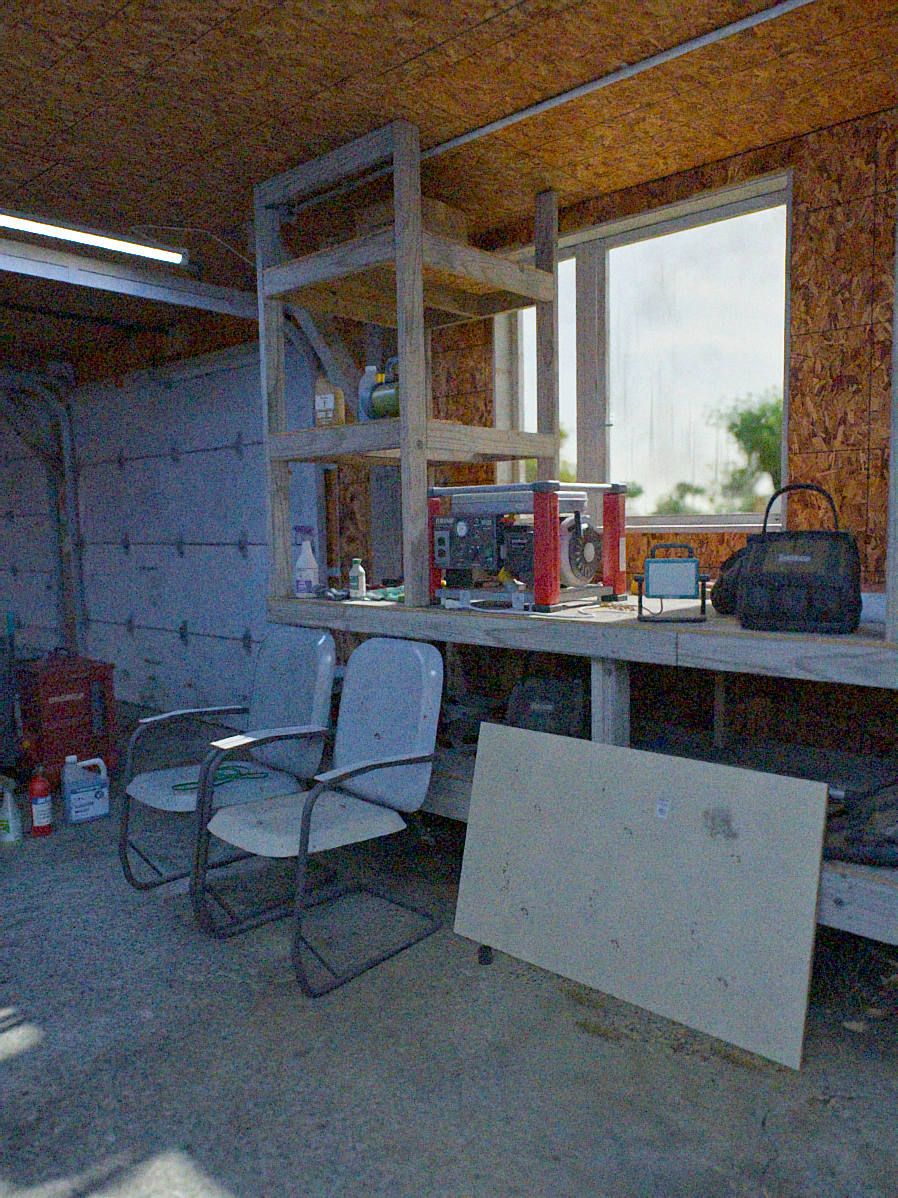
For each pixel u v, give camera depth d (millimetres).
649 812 2318
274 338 3291
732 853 2156
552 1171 1700
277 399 3315
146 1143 1800
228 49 2310
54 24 2179
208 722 5568
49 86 2485
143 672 6057
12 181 3156
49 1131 1842
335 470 4613
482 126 2795
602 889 2374
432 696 2642
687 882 2221
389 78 2478
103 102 2585
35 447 6396
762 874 2101
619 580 2912
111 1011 2293
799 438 2996
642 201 3311
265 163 3047
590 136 2884
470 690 4106
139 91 2524
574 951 2402
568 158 3058
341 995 2348
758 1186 1653
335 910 2862
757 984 2071
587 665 3290
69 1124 1862
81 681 4203
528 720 2782
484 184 3279
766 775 2130
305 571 3292
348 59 2371
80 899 2988
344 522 4601
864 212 2800
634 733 3286
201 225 3664
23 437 6357
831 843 2046
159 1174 1713
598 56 2384
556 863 2481
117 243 3364
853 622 2027
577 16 2192
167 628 5793
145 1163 1744
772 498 2140
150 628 5951
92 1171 1725
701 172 3148
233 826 2450
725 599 2452
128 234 3758
